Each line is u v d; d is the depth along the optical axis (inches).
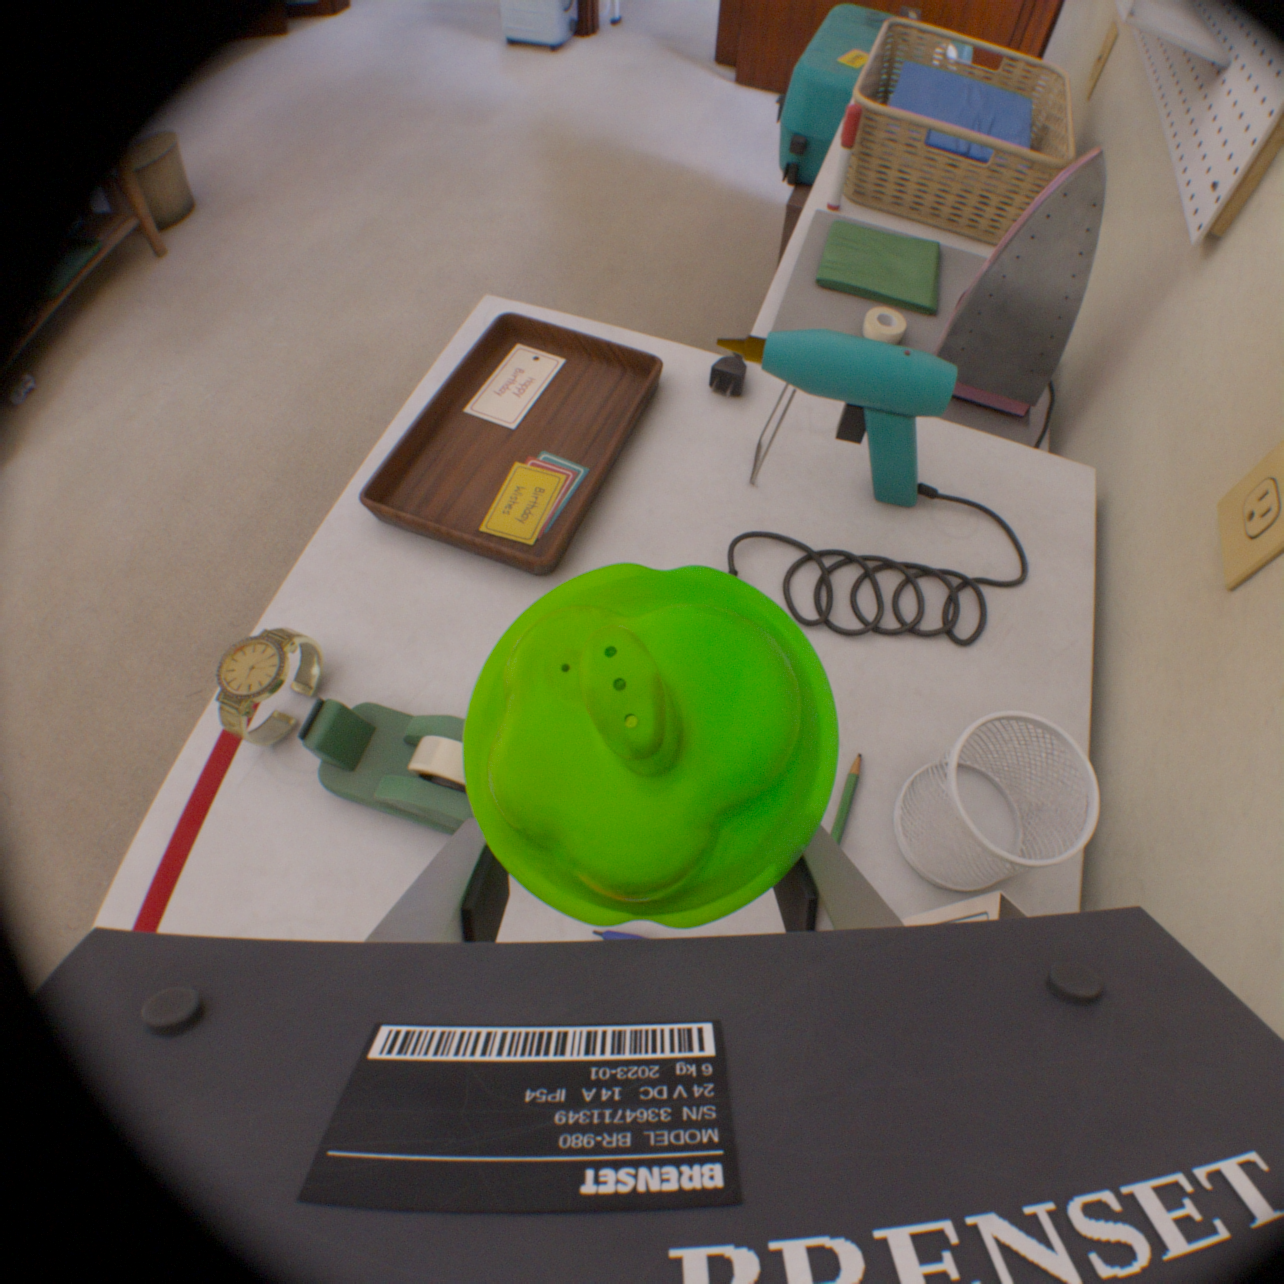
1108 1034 2.74
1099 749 19.73
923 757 17.99
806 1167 2.14
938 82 36.64
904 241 33.41
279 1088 2.22
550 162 87.00
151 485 58.35
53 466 57.92
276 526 58.10
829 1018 2.82
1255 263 17.46
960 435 23.34
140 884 14.13
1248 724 13.79
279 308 69.86
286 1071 2.30
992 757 16.86
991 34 87.47
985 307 24.49
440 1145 2.09
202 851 14.69
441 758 13.65
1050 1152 2.19
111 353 64.83
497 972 2.96
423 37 102.39
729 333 75.41
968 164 32.18
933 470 22.47
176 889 14.23
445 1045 2.51
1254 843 12.60
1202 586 16.83
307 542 57.79
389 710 16.07
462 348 22.38
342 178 81.52
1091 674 19.78
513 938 14.89
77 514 56.05
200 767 15.50
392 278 73.61
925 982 3.05
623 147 90.46
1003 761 18.22
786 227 55.85
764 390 23.12
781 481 21.47
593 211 82.83
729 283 79.30
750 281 79.92
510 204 81.84
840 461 22.14
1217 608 15.97
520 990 2.86
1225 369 18.06
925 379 17.22
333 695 16.75
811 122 49.90
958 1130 2.29
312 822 15.36
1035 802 17.81
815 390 17.88
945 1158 2.18
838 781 17.41
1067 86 35.57
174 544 56.06
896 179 33.95
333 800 15.65
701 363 23.33
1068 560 21.52
